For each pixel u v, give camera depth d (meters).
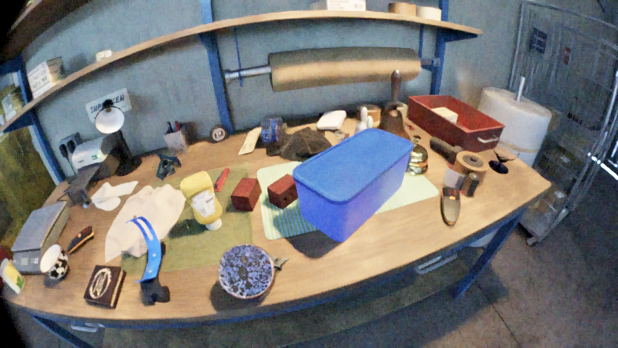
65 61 0.493
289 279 0.422
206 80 0.822
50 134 0.601
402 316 1.103
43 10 0.204
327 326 0.904
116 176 0.728
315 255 0.468
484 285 1.171
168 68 0.735
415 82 1.113
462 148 0.729
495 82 1.272
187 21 0.661
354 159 0.515
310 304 0.498
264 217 0.556
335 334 1.048
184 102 0.837
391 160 0.507
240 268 0.359
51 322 0.347
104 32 0.531
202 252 0.466
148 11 0.573
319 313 0.959
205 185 0.456
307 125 0.983
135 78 0.697
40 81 0.346
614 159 1.886
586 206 1.536
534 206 1.348
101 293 0.308
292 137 0.804
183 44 0.706
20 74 0.335
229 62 0.814
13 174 0.853
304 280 0.420
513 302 1.021
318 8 0.648
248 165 0.748
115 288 0.338
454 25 0.690
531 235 1.315
